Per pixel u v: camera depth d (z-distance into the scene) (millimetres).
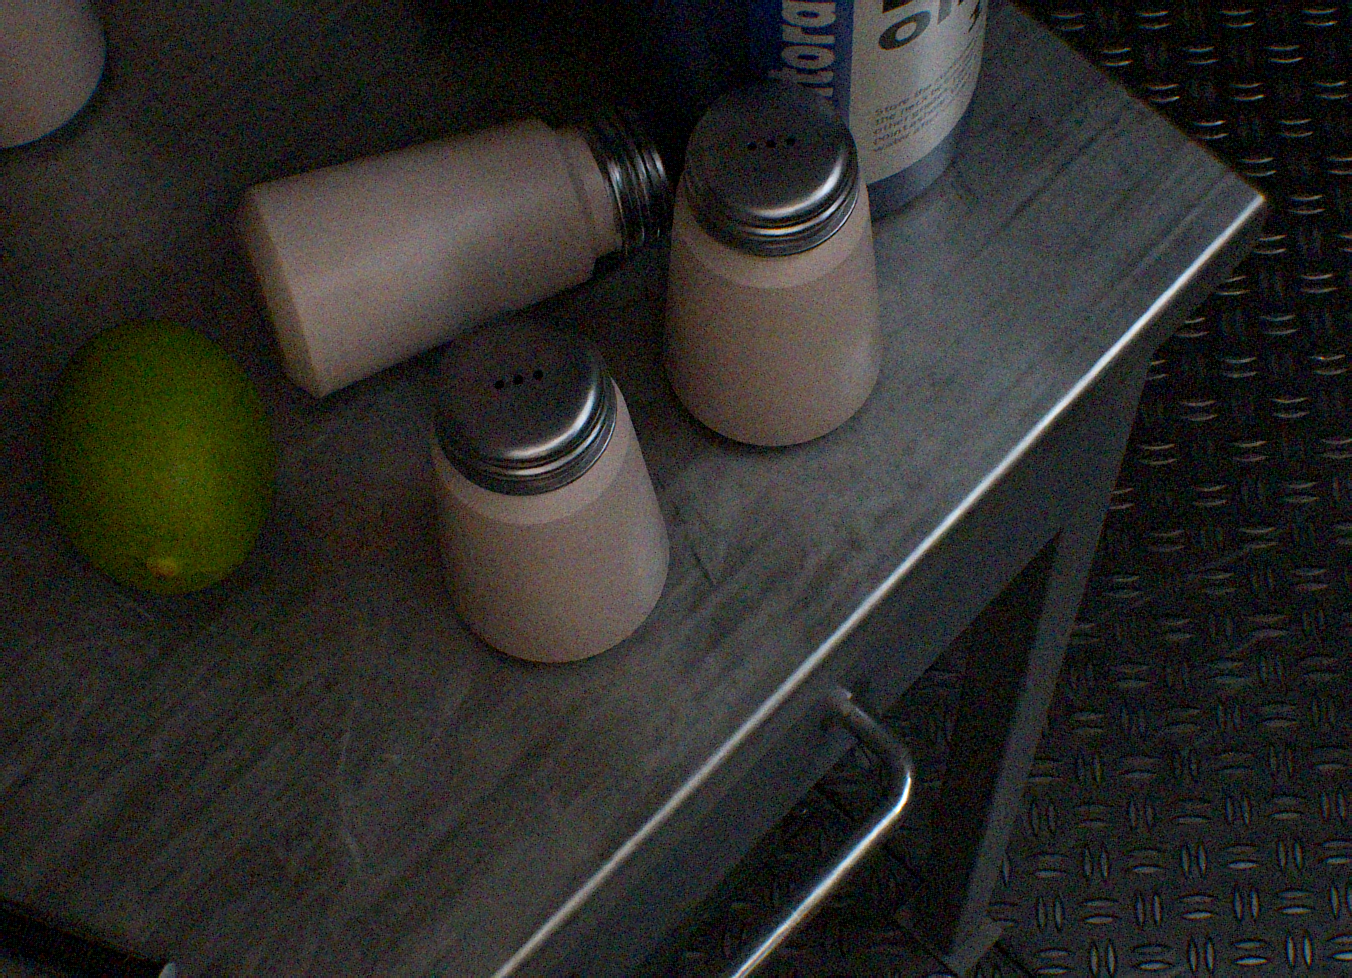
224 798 654
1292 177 1708
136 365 633
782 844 1555
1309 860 1533
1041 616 989
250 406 646
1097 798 1552
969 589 804
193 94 733
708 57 637
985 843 1289
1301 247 1688
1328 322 1667
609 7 739
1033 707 1115
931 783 1560
